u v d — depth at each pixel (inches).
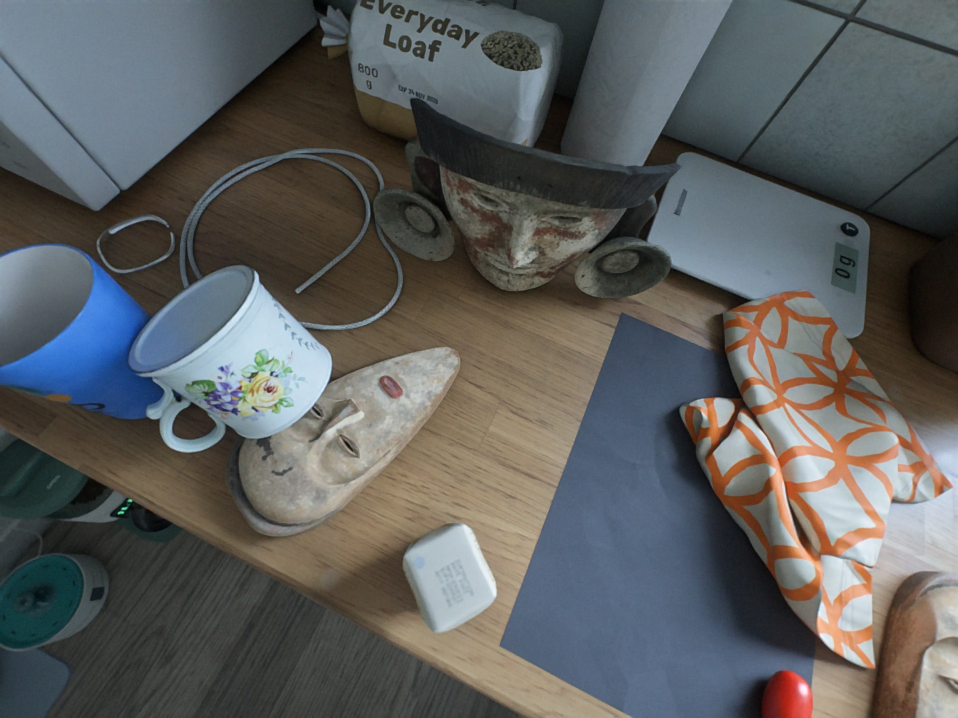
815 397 14.68
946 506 13.93
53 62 12.30
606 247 13.16
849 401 14.47
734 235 17.11
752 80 16.95
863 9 14.07
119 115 14.45
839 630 11.97
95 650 38.85
